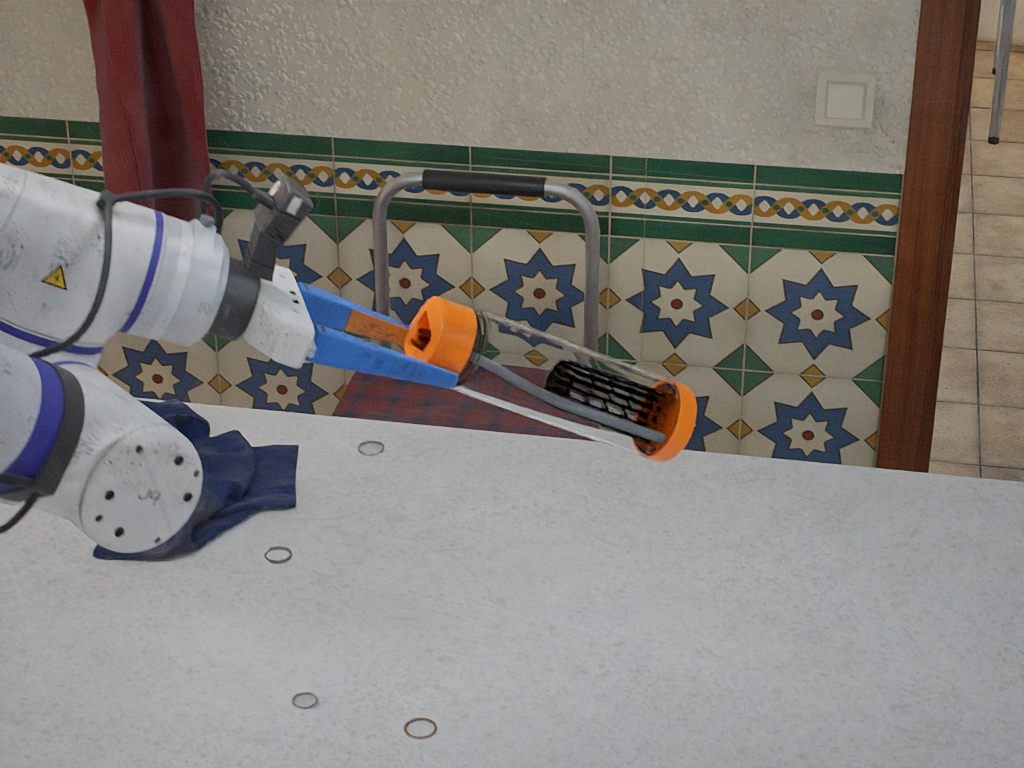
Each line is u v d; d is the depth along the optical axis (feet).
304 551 7.185
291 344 5.162
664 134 9.127
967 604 6.867
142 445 4.678
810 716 6.339
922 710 6.361
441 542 7.229
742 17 8.796
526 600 6.908
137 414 4.769
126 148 9.218
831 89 8.811
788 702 6.402
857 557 7.124
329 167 9.526
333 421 8.003
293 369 10.108
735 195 9.205
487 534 7.273
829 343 9.478
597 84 9.072
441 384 5.418
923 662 6.581
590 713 6.361
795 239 9.255
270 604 6.899
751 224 9.263
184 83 9.125
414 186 9.122
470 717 6.348
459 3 9.010
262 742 6.247
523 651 6.651
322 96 9.355
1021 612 6.823
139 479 4.705
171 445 4.729
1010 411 13.698
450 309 5.431
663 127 9.112
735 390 9.693
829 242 9.230
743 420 9.764
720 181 9.189
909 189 8.990
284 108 9.422
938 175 8.933
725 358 9.619
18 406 4.472
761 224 9.252
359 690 6.474
